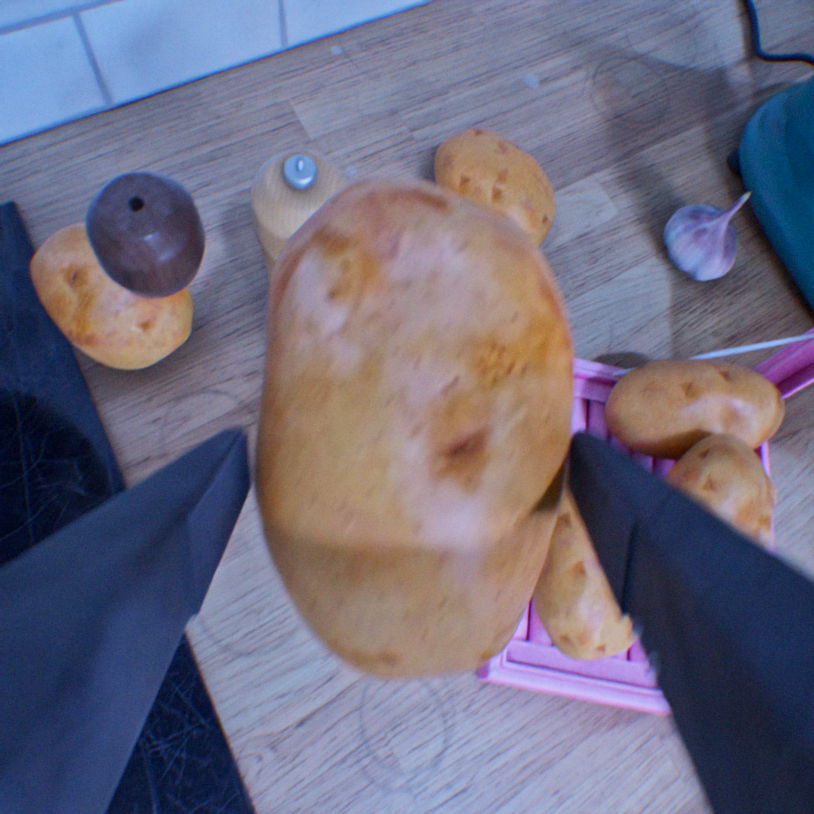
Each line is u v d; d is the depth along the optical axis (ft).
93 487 1.292
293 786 1.175
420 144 1.735
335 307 0.401
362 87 1.778
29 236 1.479
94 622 0.254
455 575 0.391
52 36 1.425
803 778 0.197
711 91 1.956
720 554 0.304
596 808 1.228
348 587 0.400
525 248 0.446
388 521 0.389
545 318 0.427
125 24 1.488
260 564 1.302
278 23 1.704
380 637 0.407
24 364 1.361
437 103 1.793
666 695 0.299
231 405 1.410
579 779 1.242
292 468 0.413
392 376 0.393
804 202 1.687
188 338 1.452
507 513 0.397
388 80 1.799
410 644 0.408
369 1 1.805
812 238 1.658
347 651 0.426
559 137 1.810
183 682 1.192
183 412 1.391
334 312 0.401
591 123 1.844
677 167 1.829
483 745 1.240
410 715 1.242
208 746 1.161
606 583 0.381
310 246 0.442
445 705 1.256
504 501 0.395
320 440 0.402
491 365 0.405
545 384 0.417
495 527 0.394
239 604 1.270
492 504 0.392
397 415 0.391
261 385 1.436
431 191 0.462
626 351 1.593
